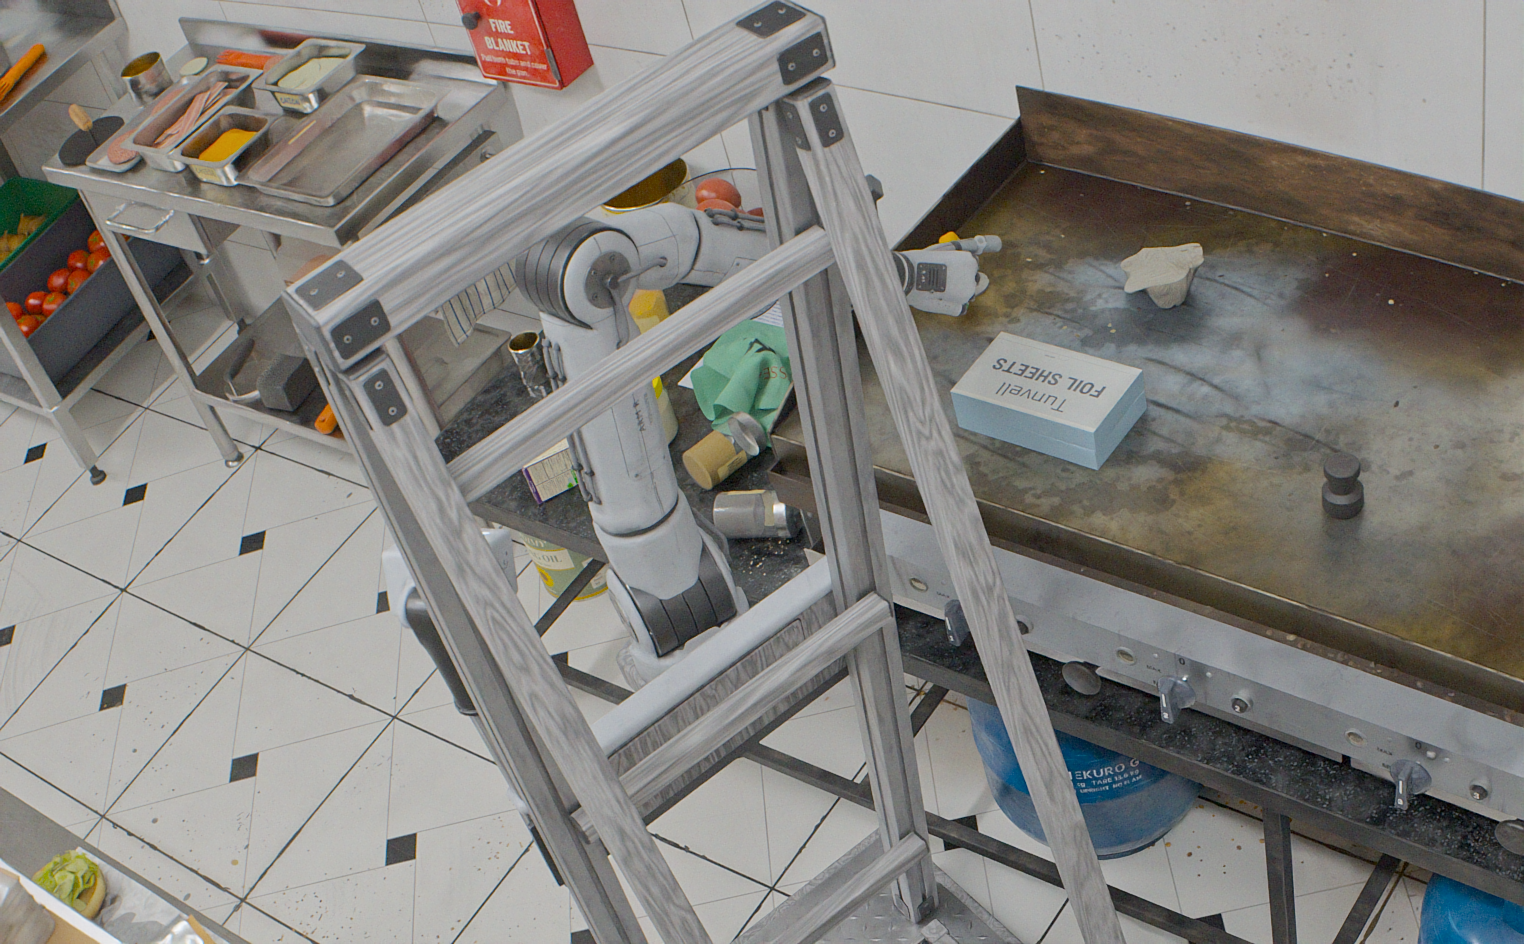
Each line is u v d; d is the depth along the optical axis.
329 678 3.506
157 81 3.266
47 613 3.746
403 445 1.370
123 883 2.142
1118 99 2.496
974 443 2.315
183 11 3.378
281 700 3.491
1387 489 2.194
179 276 3.990
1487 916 2.472
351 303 1.276
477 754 3.346
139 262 3.910
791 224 1.593
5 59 3.436
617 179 1.373
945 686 2.512
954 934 2.803
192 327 4.270
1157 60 2.408
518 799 2.013
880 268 1.579
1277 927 2.562
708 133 1.405
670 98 1.367
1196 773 2.367
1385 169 2.350
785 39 1.399
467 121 3.045
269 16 3.260
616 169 1.367
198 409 3.783
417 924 3.147
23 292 3.960
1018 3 2.440
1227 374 2.336
